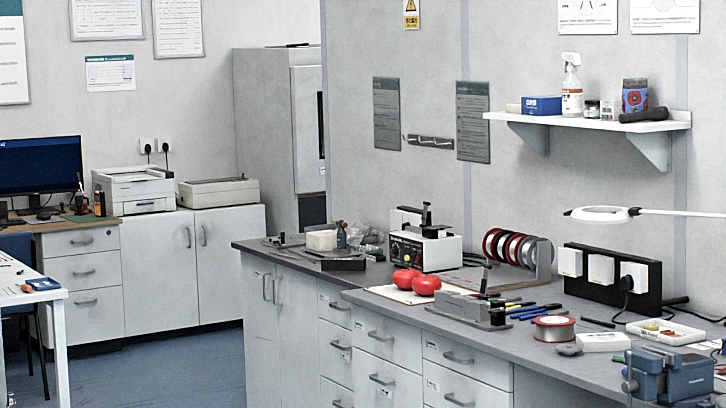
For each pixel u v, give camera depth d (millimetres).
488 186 4690
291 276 4844
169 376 6288
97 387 6134
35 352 6837
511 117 4185
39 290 4218
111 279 6665
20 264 4716
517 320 3739
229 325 7228
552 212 4366
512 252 4296
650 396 2825
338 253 4801
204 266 7052
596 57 4083
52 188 6949
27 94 7027
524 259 4245
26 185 6887
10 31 6940
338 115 5666
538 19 4328
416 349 3879
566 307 3887
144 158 7432
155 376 6295
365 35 5381
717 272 3705
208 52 7557
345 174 5663
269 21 7736
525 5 4384
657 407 2889
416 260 4460
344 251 4803
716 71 3630
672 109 3802
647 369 2815
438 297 3877
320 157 7050
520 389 3487
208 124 7611
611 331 3573
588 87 4132
